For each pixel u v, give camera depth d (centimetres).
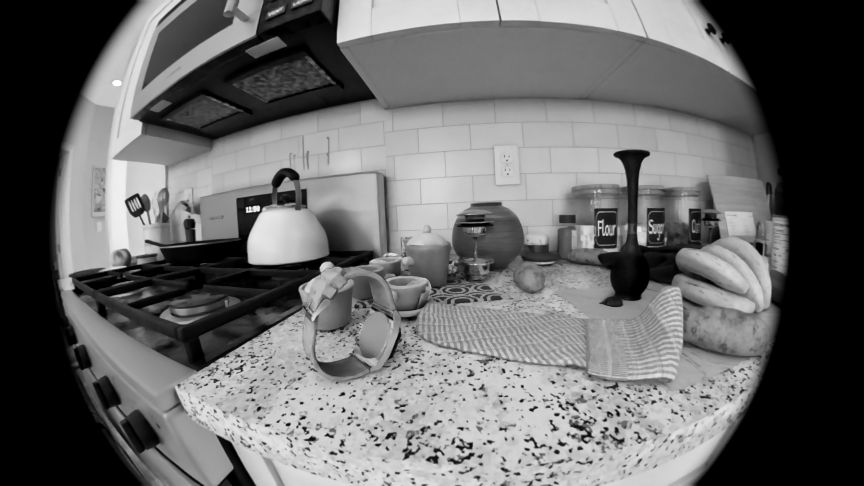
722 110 41.6
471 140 67.4
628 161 24.8
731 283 14.6
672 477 10.3
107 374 14.5
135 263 66.6
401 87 58.0
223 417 11.6
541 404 12.5
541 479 8.6
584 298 28.6
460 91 61.0
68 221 111.3
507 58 45.2
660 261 36.3
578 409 11.4
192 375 14.4
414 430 11.6
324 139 74.5
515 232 45.6
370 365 17.0
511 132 65.3
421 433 11.3
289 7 33.7
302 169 76.7
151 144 61.2
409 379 16.2
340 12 37.9
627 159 24.8
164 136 60.8
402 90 59.6
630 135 59.0
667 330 13.3
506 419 11.8
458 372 16.8
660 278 30.3
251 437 11.3
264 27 34.9
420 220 72.0
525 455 9.1
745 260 15.5
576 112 61.4
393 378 16.4
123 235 119.1
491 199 68.1
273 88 55.6
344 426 11.8
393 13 36.4
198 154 84.7
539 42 38.5
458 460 9.4
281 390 14.5
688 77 35.1
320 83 57.3
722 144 50.9
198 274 46.7
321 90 60.4
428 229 38.3
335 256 70.1
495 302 30.7
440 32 37.6
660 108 55.6
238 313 23.0
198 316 28.6
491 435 10.8
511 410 12.4
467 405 13.3
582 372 14.7
